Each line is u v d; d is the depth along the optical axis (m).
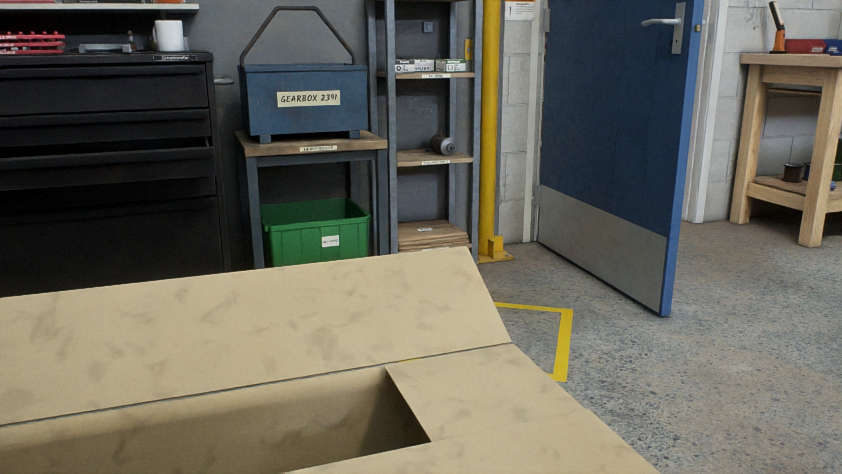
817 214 3.091
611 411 1.756
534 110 3.064
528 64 2.992
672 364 2.009
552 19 2.890
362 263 1.431
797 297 2.526
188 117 2.030
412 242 2.708
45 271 2.042
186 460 1.173
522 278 2.751
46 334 1.182
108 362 1.163
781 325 2.277
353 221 2.441
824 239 3.265
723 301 2.493
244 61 2.585
